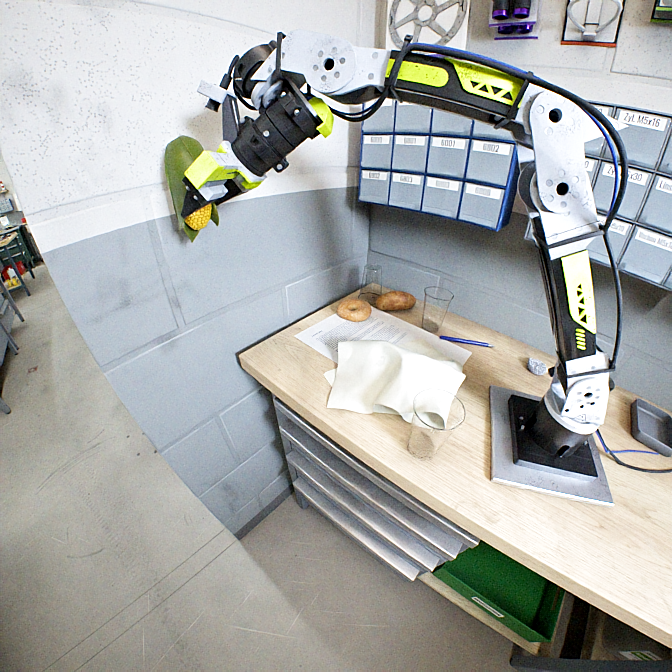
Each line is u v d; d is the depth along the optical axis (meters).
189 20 0.241
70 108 0.204
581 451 0.334
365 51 0.182
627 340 0.441
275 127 0.250
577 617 0.635
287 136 0.257
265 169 0.289
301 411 0.472
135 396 0.433
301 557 0.919
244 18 0.285
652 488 0.284
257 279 0.559
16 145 0.181
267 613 0.740
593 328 0.237
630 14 0.205
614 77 0.271
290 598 0.789
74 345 1.974
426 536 0.424
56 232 0.254
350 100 0.241
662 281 0.285
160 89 0.268
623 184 0.140
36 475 1.014
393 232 0.740
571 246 0.211
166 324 0.437
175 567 0.829
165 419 0.503
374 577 0.859
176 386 0.499
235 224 0.464
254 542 0.955
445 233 0.642
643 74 0.240
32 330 2.158
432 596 0.788
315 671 0.595
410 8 0.375
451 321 0.688
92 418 1.378
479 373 0.526
